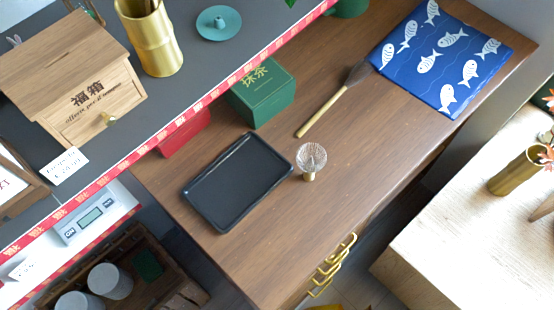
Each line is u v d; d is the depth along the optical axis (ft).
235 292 5.577
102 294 4.269
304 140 3.125
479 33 3.461
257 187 2.966
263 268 2.767
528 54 3.376
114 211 3.088
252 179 2.991
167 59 2.094
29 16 2.355
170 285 4.704
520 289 3.975
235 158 3.057
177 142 3.017
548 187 4.353
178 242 5.850
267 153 3.067
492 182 4.280
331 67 3.372
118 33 2.305
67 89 1.760
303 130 3.111
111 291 4.286
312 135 3.140
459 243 4.145
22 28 2.324
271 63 3.041
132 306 4.628
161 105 2.126
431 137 3.115
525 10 3.321
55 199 1.943
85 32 1.873
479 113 4.372
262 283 2.730
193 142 3.135
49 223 1.953
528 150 3.842
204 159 3.080
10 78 1.784
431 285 4.046
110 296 4.421
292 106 3.240
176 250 5.808
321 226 2.869
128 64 1.902
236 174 3.008
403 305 5.480
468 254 4.103
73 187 1.963
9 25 2.323
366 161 3.050
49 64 1.819
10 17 2.299
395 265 4.528
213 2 2.379
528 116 4.670
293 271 2.756
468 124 4.596
